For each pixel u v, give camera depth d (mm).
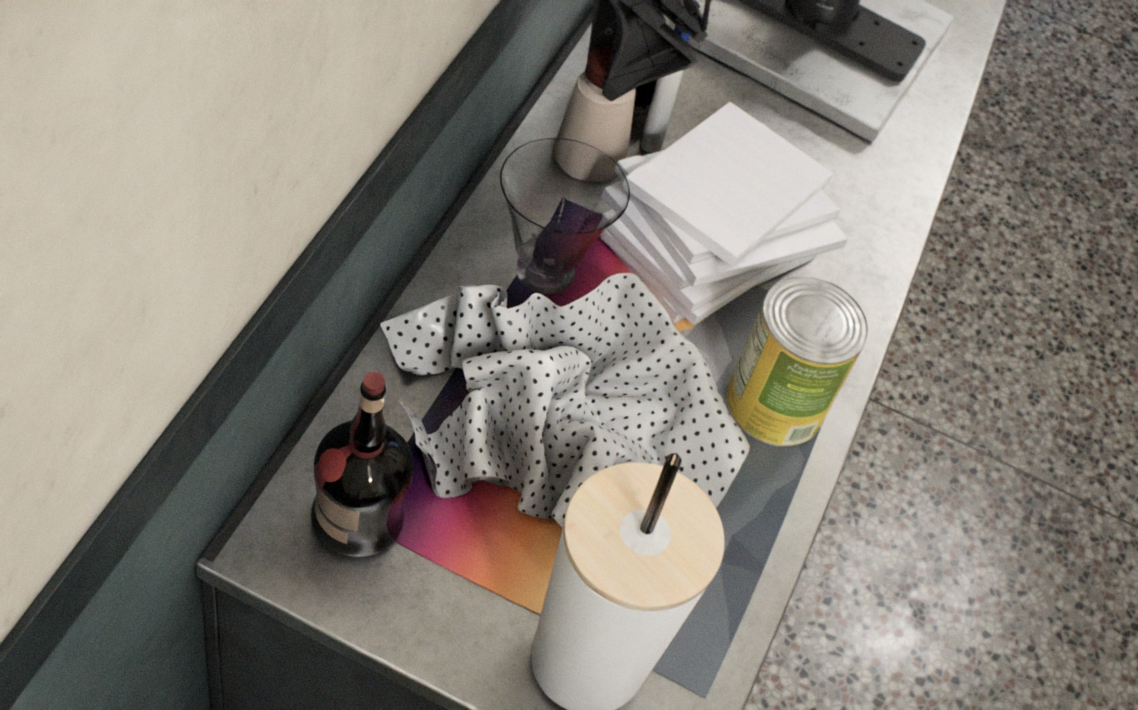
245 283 804
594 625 774
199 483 882
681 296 1048
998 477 2131
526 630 920
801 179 1074
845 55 1239
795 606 1994
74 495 716
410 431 1009
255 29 667
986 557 2045
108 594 821
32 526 685
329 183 857
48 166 552
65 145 557
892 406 2208
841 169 1179
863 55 1226
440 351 1040
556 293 1085
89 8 526
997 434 2180
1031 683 1920
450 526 963
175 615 955
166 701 1026
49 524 703
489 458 943
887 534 2067
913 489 2115
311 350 972
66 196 576
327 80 779
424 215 1082
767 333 944
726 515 973
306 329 941
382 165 912
